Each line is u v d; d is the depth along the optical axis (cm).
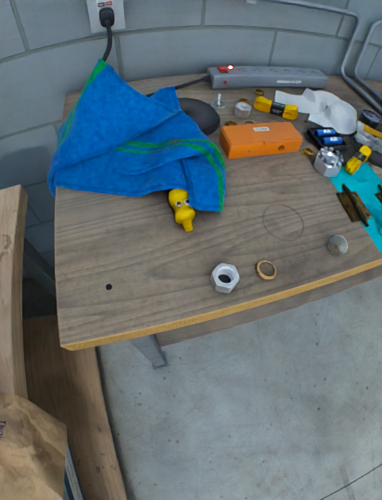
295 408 102.0
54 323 89.5
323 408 101.6
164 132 45.1
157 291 32.8
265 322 121.3
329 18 53.1
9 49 42.9
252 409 102.0
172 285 33.3
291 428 97.7
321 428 97.1
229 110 52.5
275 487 85.1
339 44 60.4
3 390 27.1
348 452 90.9
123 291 32.6
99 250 35.3
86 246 35.5
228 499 82.9
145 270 34.1
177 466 89.6
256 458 91.6
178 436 95.9
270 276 33.9
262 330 119.4
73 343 29.2
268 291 33.4
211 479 87.2
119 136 42.3
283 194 41.4
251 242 36.8
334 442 93.7
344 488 82.8
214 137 47.6
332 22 54.1
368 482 83.0
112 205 39.0
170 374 108.6
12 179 73.7
